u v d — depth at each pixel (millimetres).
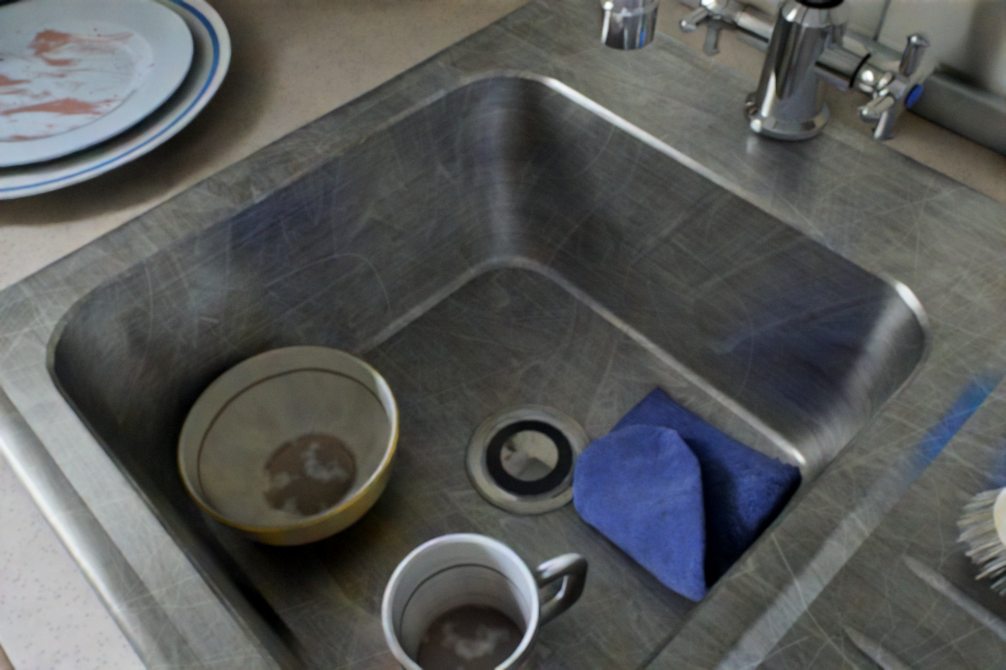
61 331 464
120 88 580
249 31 639
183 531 442
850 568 373
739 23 524
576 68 595
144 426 540
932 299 458
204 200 521
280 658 385
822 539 375
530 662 455
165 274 504
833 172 522
